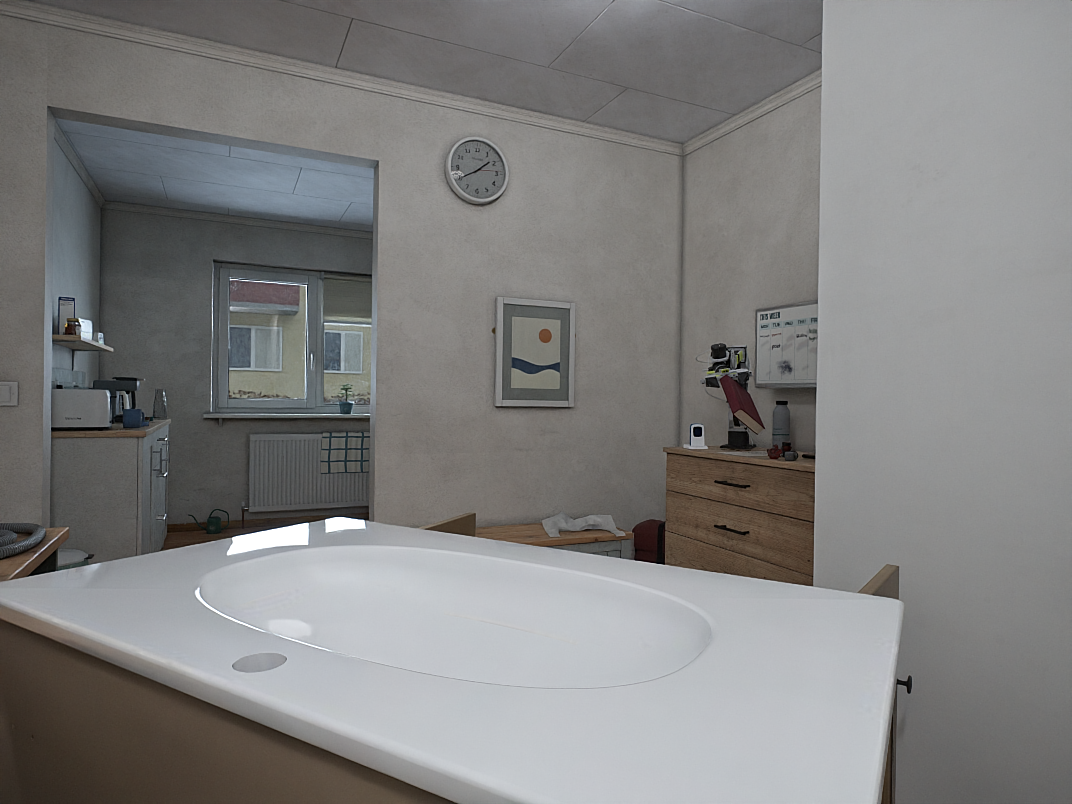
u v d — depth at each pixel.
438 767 0.340
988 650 0.838
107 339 4.873
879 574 0.862
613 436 3.469
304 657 0.472
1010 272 0.820
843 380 1.040
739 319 3.231
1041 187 0.790
